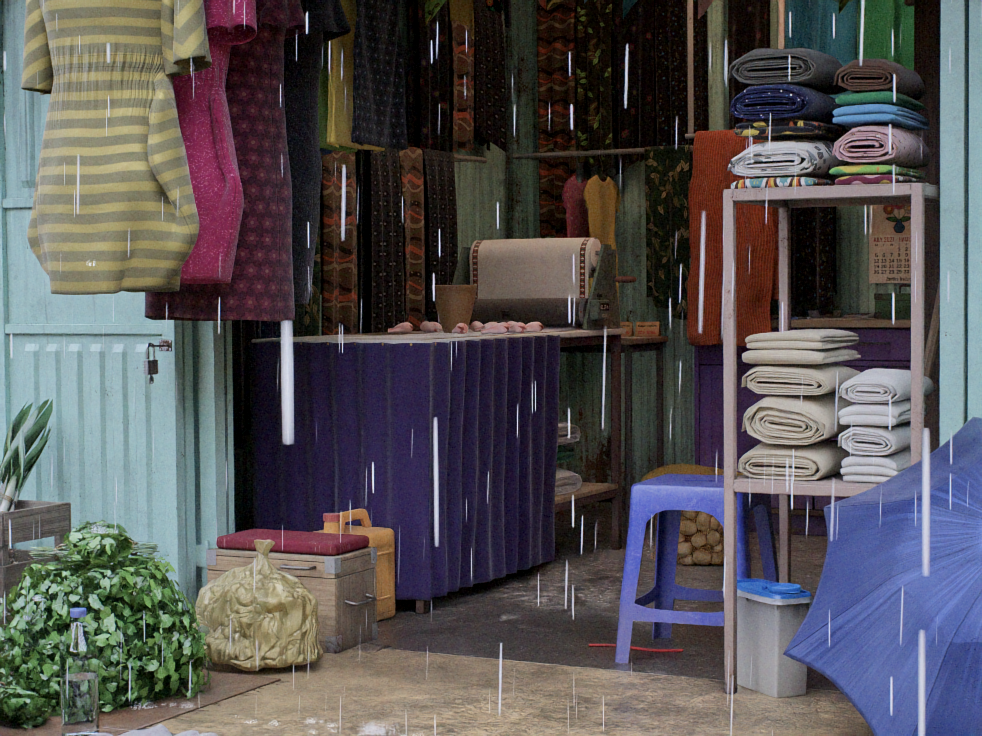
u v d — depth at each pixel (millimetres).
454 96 7277
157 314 4659
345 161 6363
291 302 4678
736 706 4136
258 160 4592
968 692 3462
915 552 3652
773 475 4247
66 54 4253
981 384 4102
